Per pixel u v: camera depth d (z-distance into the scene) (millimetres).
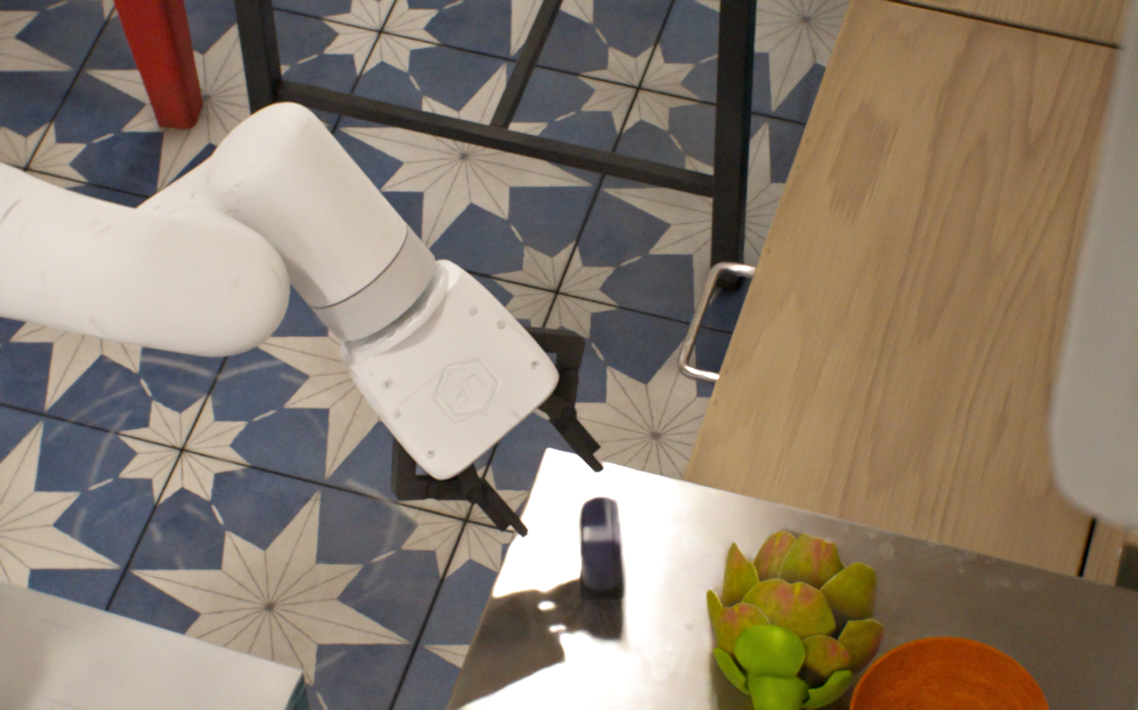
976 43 2755
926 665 1842
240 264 1668
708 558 1932
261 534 2983
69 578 2955
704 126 3297
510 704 1870
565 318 3140
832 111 2707
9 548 2978
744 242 3135
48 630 2125
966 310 2569
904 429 2495
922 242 2615
